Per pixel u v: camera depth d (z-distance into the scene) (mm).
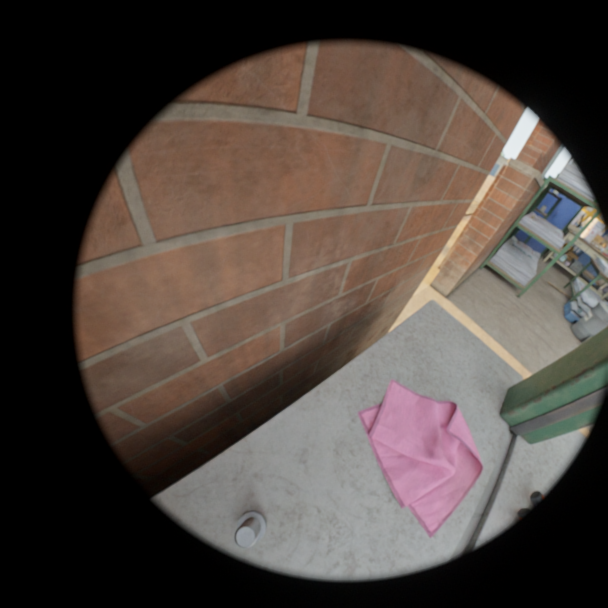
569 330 2350
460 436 294
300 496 219
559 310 2659
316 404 301
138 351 170
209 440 434
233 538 173
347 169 202
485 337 1763
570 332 2322
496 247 2465
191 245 149
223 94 97
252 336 289
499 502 252
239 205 156
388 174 249
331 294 367
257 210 170
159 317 167
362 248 332
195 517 175
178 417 287
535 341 1943
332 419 292
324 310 391
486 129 325
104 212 94
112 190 90
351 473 249
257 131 125
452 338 467
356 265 357
